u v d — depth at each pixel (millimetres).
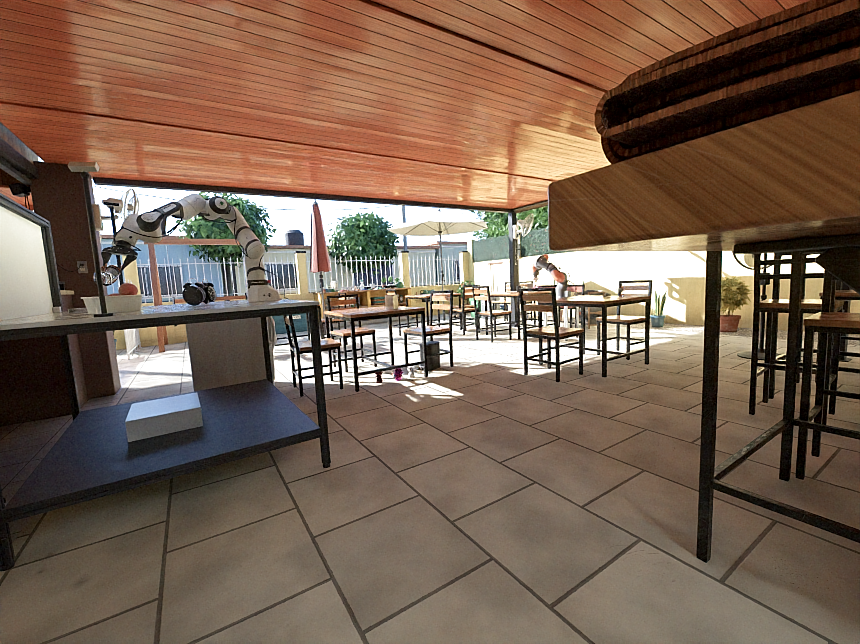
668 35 2052
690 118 104
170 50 1960
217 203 2206
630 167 111
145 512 1709
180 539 1508
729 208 92
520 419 2603
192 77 2220
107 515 1698
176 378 4422
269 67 2166
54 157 3325
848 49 80
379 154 3740
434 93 2575
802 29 80
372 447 2280
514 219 7174
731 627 1015
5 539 1366
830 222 85
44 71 2067
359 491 1800
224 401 2597
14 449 2514
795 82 84
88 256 3636
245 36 1887
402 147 3580
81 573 1342
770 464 1836
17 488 1981
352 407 3046
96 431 2132
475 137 3421
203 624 1113
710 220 96
